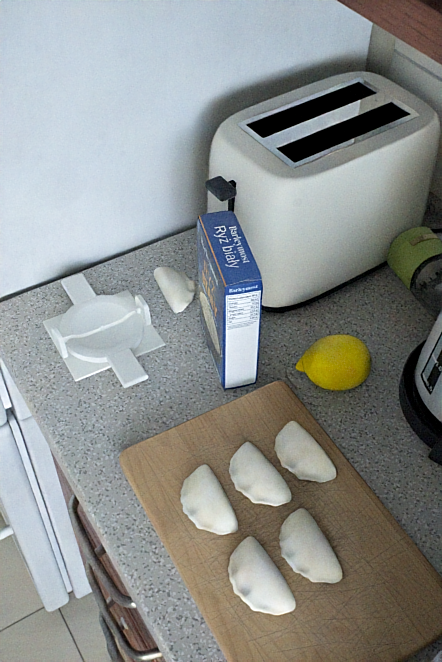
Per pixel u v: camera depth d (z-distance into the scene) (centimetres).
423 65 96.7
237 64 89.5
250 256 73.9
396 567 67.2
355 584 66.1
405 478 75.2
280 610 63.9
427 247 89.3
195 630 65.0
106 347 85.5
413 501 73.5
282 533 68.9
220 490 70.3
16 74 75.7
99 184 90.0
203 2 81.8
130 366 83.3
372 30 103.2
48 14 73.5
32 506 125.9
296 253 83.6
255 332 76.7
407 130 83.4
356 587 65.9
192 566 67.2
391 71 102.2
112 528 71.5
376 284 94.2
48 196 87.2
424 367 76.7
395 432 79.0
